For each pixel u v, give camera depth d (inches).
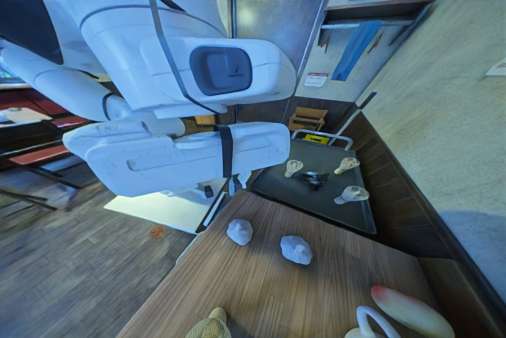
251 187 18.02
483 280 7.32
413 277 9.06
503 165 8.90
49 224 36.95
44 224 36.89
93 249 32.50
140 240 34.63
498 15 14.77
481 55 14.25
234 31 54.32
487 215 8.46
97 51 2.46
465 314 7.00
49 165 57.50
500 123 10.10
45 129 35.38
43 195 44.72
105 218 39.09
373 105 34.73
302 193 17.58
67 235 34.84
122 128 3.85
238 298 7.85
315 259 9.68
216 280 8.47
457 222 9.54
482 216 8.63
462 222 9.32
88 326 23.02
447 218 10.15
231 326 6.98
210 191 6.41
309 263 9.46
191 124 106.50
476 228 8.61
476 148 10.67
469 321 6.80
